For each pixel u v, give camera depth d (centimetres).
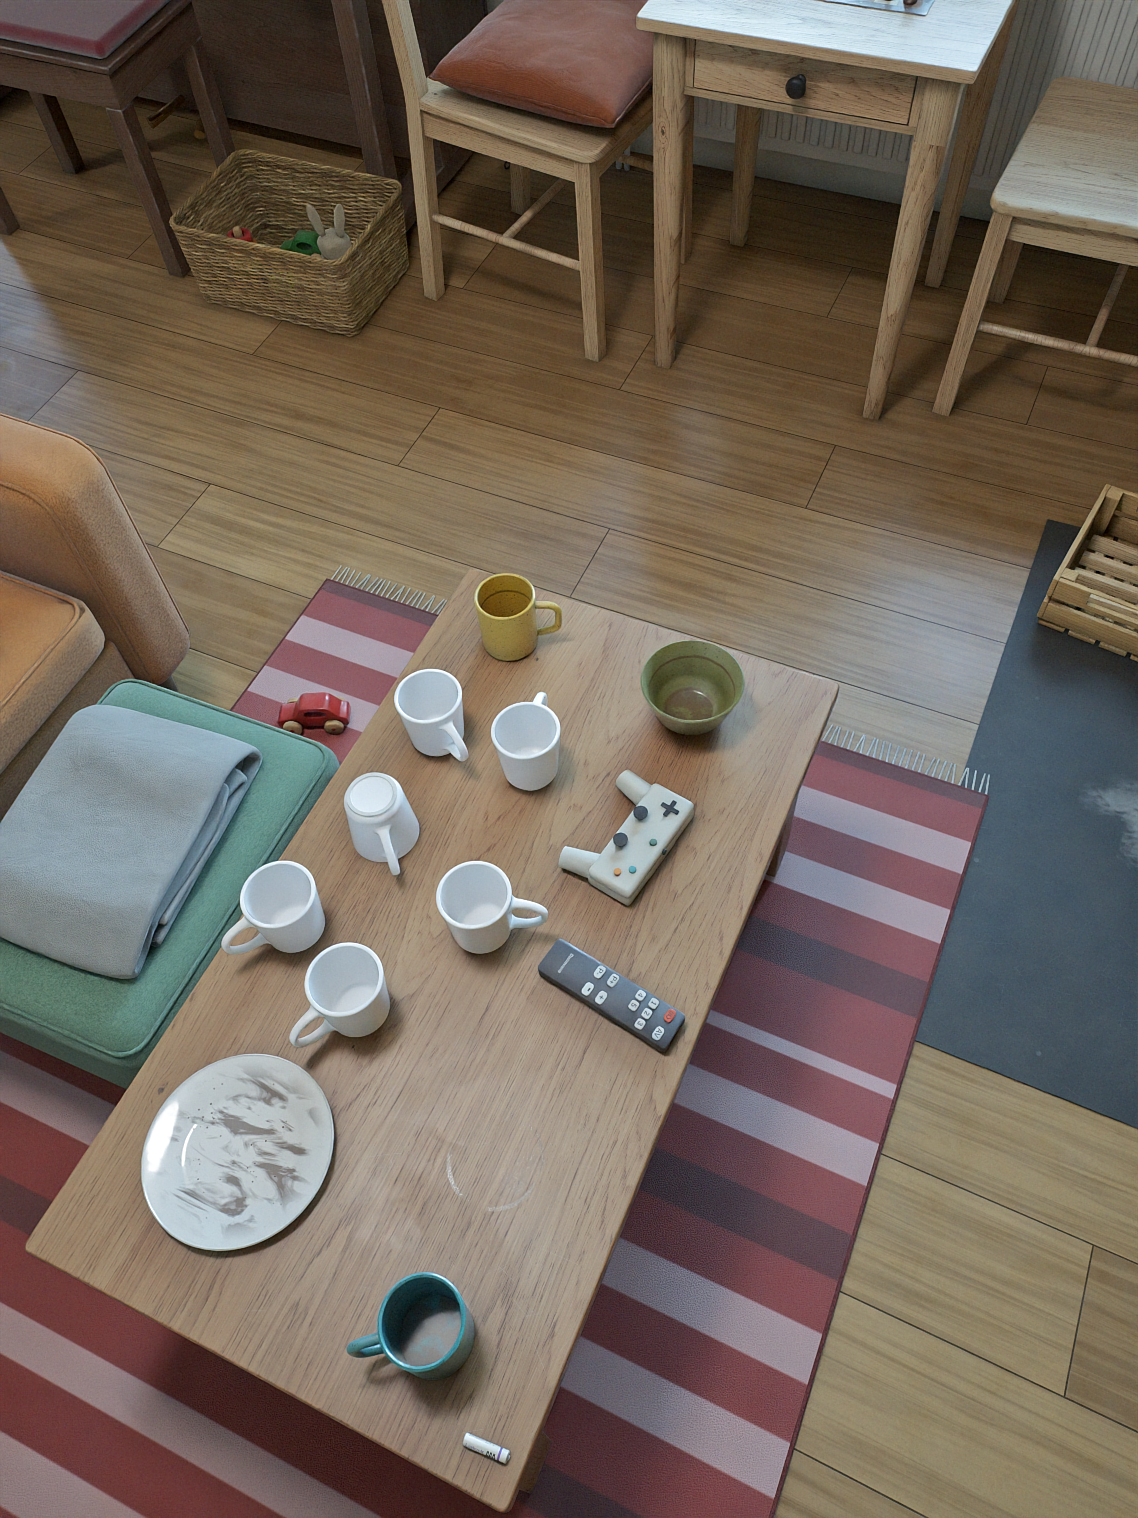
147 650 186.9
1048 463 232.9
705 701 152.3
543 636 160.5
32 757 173.2
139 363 264.4
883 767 196.0
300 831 145.6
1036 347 251.6
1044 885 183.2
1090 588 214.9
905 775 194.9
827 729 201.4
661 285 238.1
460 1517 142.0
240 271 261.6
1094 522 216.2
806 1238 156.7
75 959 142.3
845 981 175.9
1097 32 228.1
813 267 270.8
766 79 198.7
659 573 222.8
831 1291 153.1
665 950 134.4
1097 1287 152.6
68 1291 158.1
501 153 231.8
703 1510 141.1
